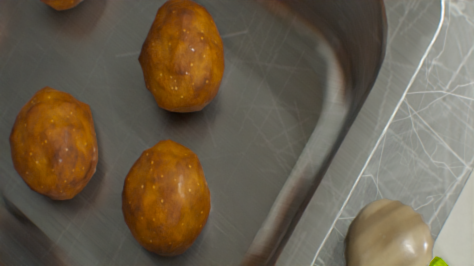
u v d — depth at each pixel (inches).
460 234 17.39
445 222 17.45
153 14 18.39
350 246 16.95
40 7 18.53
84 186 17.30
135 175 16.65
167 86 17.03
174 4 17.22
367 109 15.29
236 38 18.21
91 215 17.72
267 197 17.61
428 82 17.98
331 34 17.77
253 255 17.39
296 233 14.98
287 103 17.92
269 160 17.74
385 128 15.22
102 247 17.60
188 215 16.56
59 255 17.58
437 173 17.65
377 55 15.78
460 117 17.83
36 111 16.83
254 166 17.73
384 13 15.60
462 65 18.01
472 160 17.67
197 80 16.99
